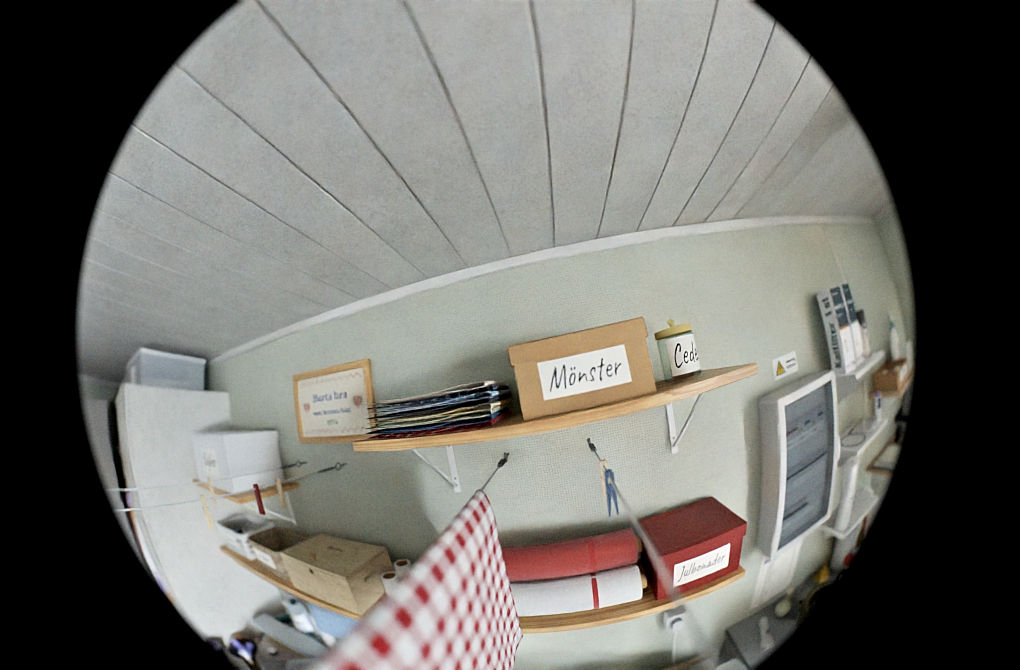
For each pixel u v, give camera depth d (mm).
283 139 252
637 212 608
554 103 304
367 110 264
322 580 492
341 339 846
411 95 261
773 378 560
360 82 220
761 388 566
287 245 478
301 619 581
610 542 489
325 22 126
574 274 730
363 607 472
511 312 748
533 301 741
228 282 513
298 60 157
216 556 549
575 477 645
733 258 639
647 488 600
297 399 829
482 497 397
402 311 814
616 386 442
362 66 200
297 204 383
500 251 726
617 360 448
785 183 430
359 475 759
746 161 387
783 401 464
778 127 262
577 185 496
